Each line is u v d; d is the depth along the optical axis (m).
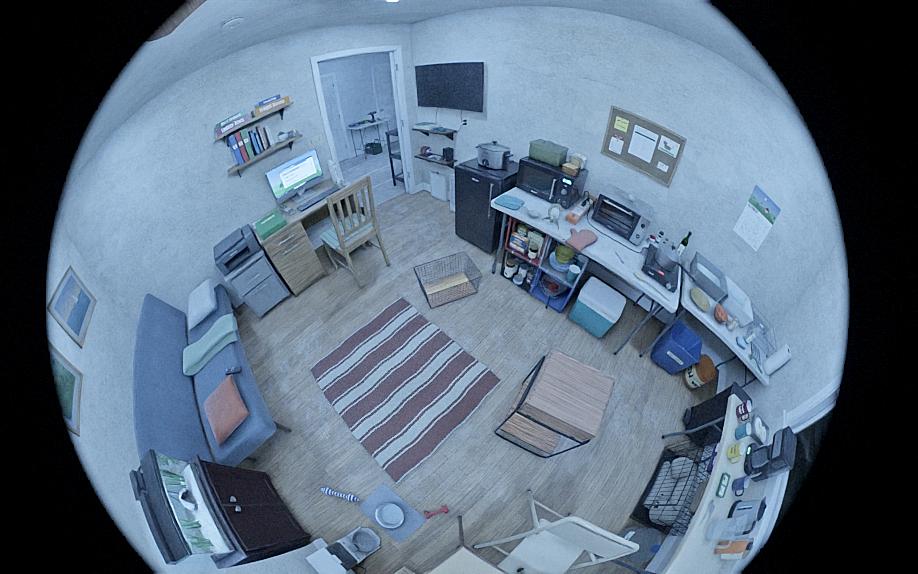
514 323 1.955
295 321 2.018
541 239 1.798
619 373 1.617
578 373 0.983
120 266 0.758
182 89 0.534
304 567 0.582
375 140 4.825
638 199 1.418
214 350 1.286
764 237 0.668
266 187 1.792
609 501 1.031
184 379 1.071
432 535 1.024
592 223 1.589
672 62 0.537
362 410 1.542
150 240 1.001
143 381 0.658
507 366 1.732
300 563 0.592
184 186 1.097
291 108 1.473
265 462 1.230
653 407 1.395
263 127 1.361
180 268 1.398
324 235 2.024
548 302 1.981
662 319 1.862
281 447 1.326
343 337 1.913
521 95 1.584
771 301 0.751
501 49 1.320
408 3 0.879
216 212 1.499
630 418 1.381
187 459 0.650
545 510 1.080
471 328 1.941
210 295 1.499
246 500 0.728
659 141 1.053
